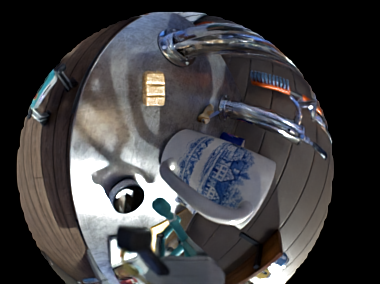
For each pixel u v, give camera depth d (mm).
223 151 175
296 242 225
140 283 1502
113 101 133
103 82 106
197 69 202
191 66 187
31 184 366
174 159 221
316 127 173
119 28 258
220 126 404
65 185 714
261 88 368
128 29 58
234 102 310
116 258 294
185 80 200
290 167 321
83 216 166
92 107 115
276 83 255
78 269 974
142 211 295
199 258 80
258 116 261
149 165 245
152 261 64
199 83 230
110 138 158
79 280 965
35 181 415
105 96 120
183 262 76
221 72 263
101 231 213
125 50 92
